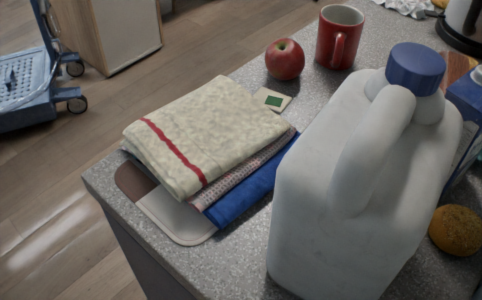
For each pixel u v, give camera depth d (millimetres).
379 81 351
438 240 454
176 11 2630
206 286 433
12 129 1744
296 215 313
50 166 1698
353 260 307
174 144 517
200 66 2200
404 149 316
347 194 267
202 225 484
